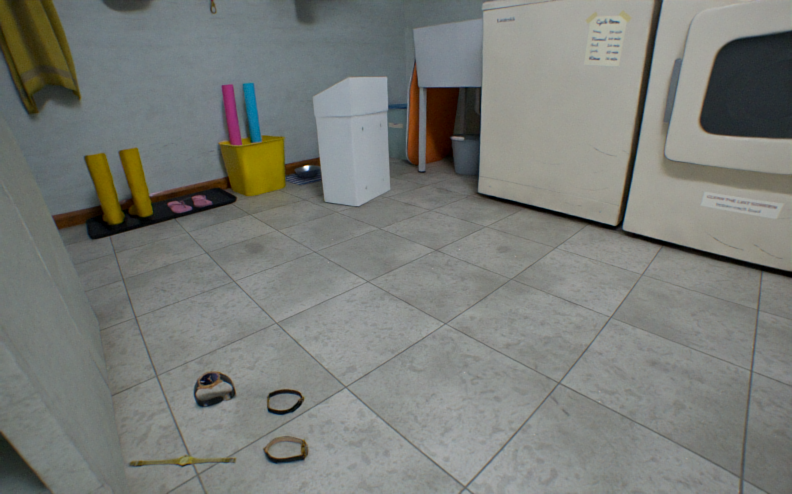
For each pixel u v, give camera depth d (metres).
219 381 0.655
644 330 0.828
